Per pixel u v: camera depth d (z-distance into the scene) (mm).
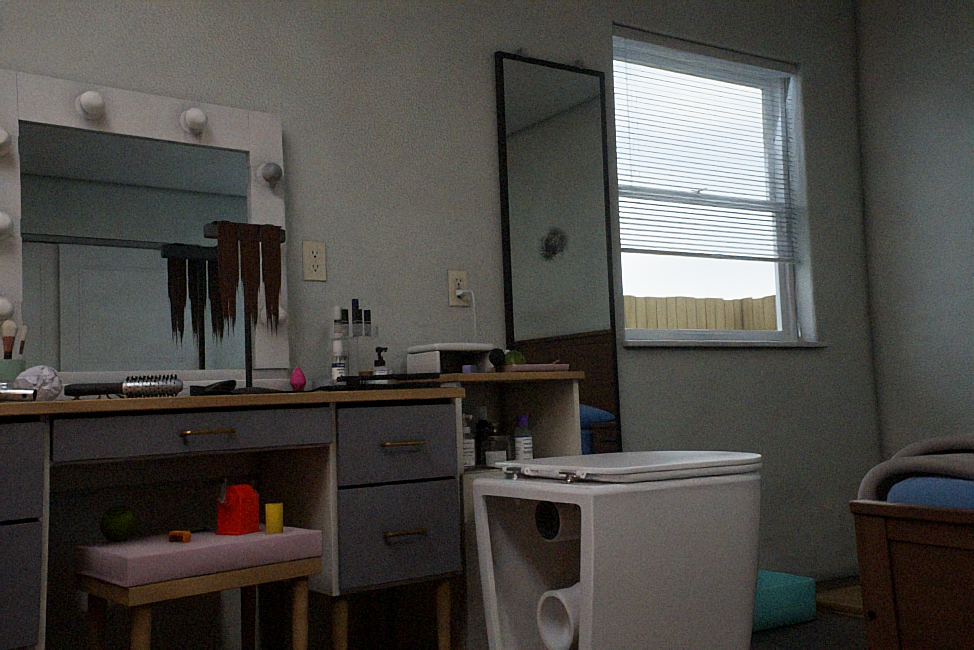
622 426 3385
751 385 3765
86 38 2507
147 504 2482
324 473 2300
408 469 2367
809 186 4056
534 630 2367
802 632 3063
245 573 2033
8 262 2303
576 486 2050
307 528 2370
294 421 2214
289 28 2814
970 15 3912
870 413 4142
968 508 1669
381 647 2804
